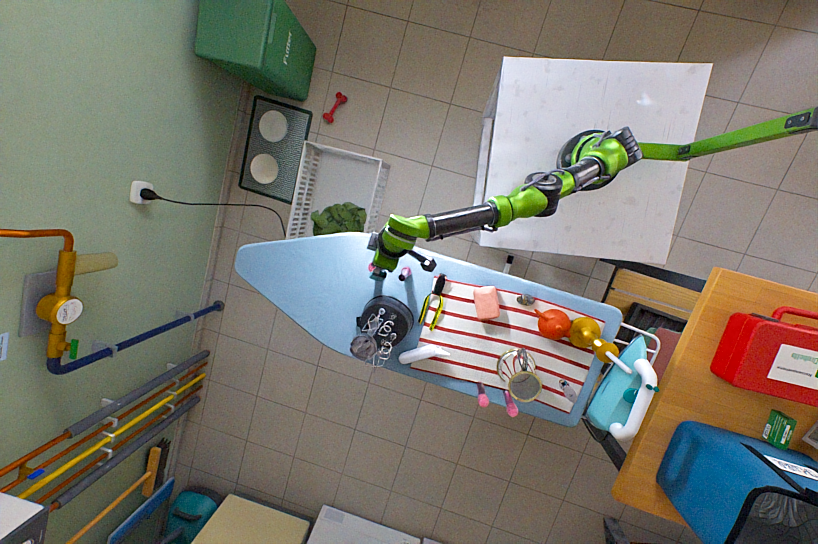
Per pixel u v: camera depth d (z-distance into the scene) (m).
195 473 2.369
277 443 2.264
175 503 2.207
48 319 1.179
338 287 1.136
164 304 1.803
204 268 2.034
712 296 1.033
